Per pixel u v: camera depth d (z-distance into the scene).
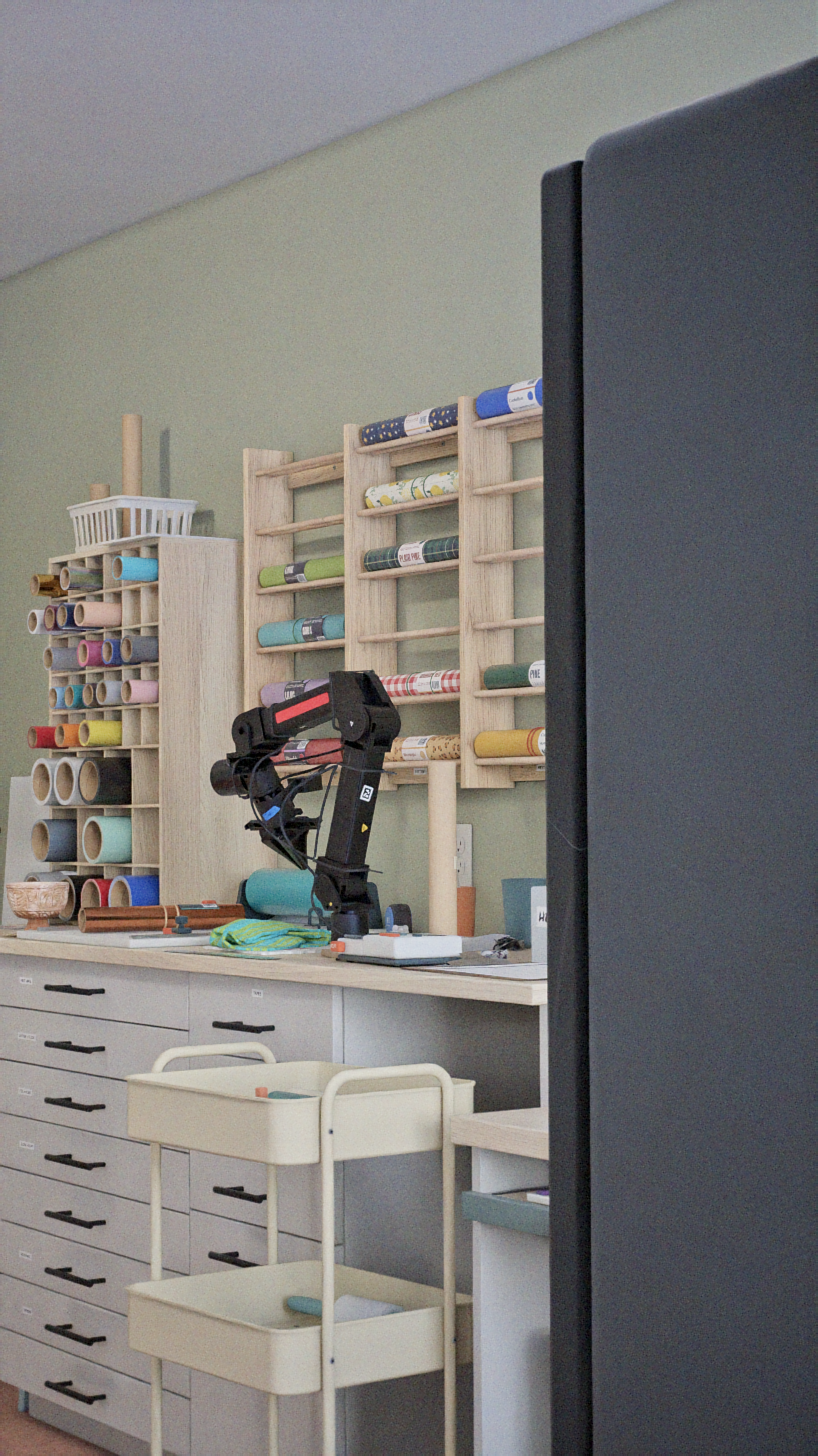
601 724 0.461
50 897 4.898
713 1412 0.433
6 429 6.087
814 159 0.417
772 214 0.425
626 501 0.456
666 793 0.446
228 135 4.834
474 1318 3.181
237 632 4.982
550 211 0.479
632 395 0.455
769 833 0.423
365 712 3.917
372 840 4.739
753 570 0.428
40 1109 4.547
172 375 5.406
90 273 5.731
